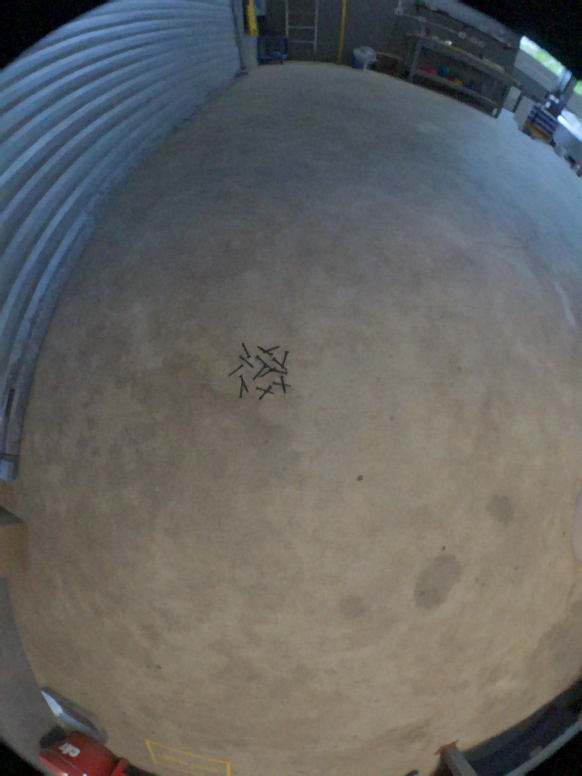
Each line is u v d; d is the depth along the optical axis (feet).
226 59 2.378
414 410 1.474
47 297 1.555
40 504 1.347
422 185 1.992
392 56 3.455
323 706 1.033
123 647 1.129
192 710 1.004
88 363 1.569
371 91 3.165
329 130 2.289
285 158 2.062
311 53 4.451
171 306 1.642
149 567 1.287
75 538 1.307
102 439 1.454
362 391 1.501
